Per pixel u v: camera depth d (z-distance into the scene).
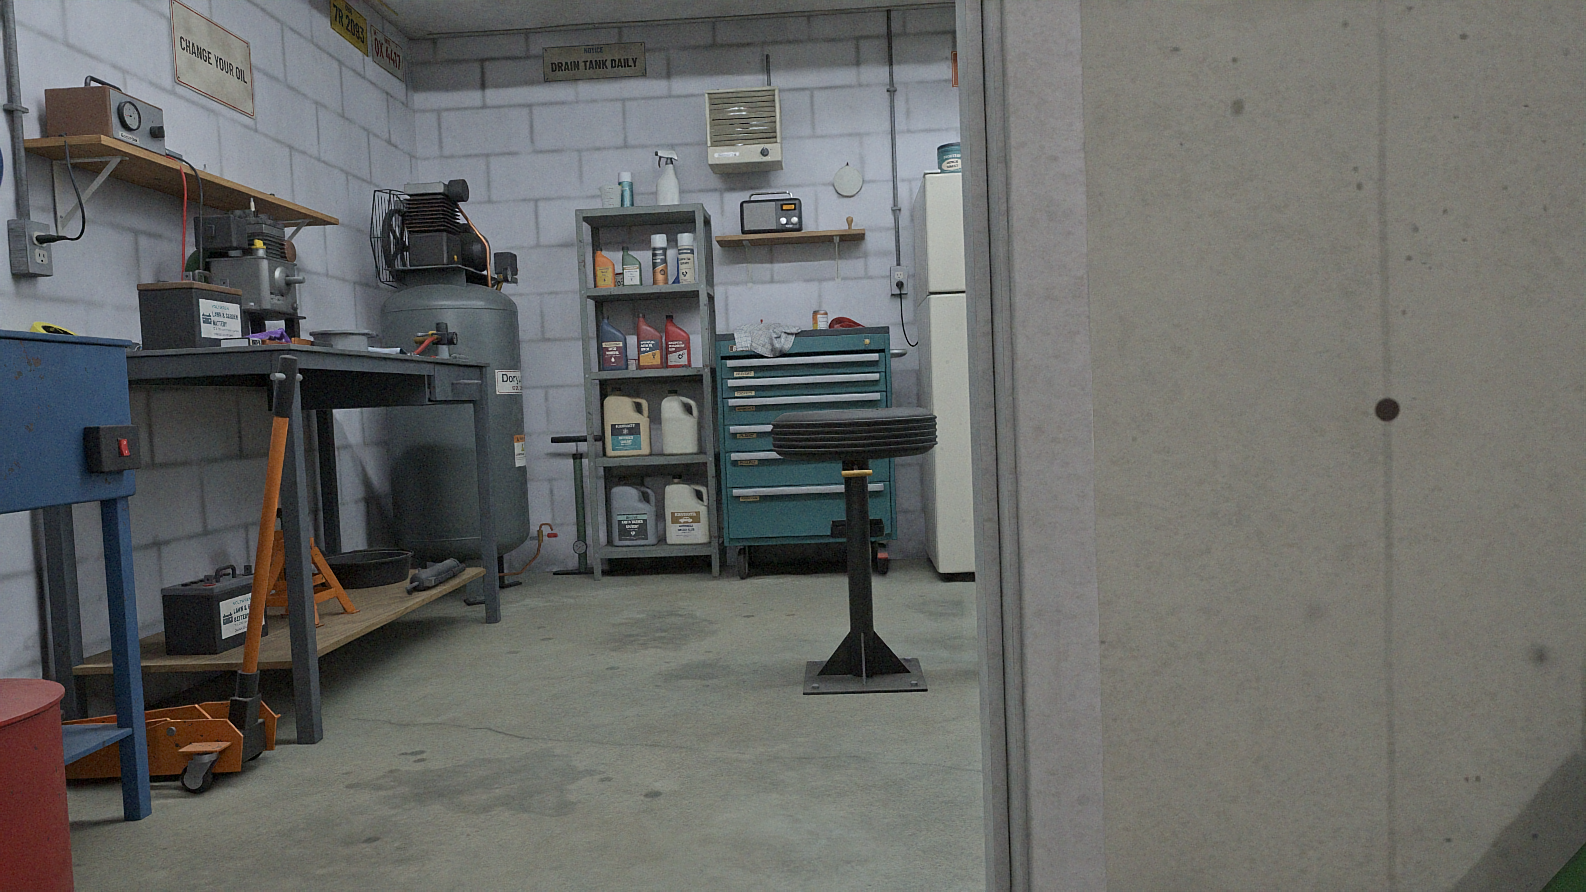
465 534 3.887
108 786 2.105
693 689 2.632
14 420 1.642
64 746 1.810
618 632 3.332
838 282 4.527
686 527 4.414
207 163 3.044
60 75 2.475
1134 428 0.721
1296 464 0.718
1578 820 0.721
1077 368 0.707
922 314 4.199
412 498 3.890
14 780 1.148
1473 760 0.722
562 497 4.640
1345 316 0.711
